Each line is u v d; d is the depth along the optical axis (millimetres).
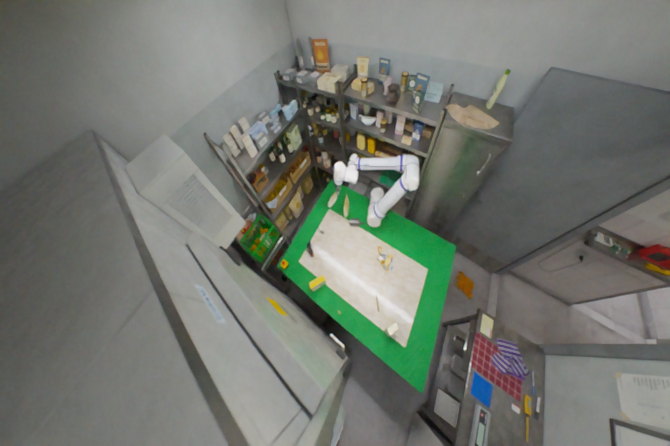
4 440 276
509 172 1475
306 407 483
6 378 332
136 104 1169
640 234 1218
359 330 1542
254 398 375
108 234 506
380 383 2018
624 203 1097
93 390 302
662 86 807
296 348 634
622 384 798
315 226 2108
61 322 381
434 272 1676
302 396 495
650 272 1184
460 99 1409
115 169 820
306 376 518
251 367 466
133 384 299
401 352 1418
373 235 1952
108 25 945
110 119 1082
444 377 1801
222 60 1557
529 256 1865
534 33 994
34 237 565
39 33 768
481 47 1192
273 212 2487
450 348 1913
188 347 338
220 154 1824
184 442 253
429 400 1745
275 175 2245
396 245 1861
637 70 831
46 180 777
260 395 399
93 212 576
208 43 1417
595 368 929
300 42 2095
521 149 1314
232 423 280
